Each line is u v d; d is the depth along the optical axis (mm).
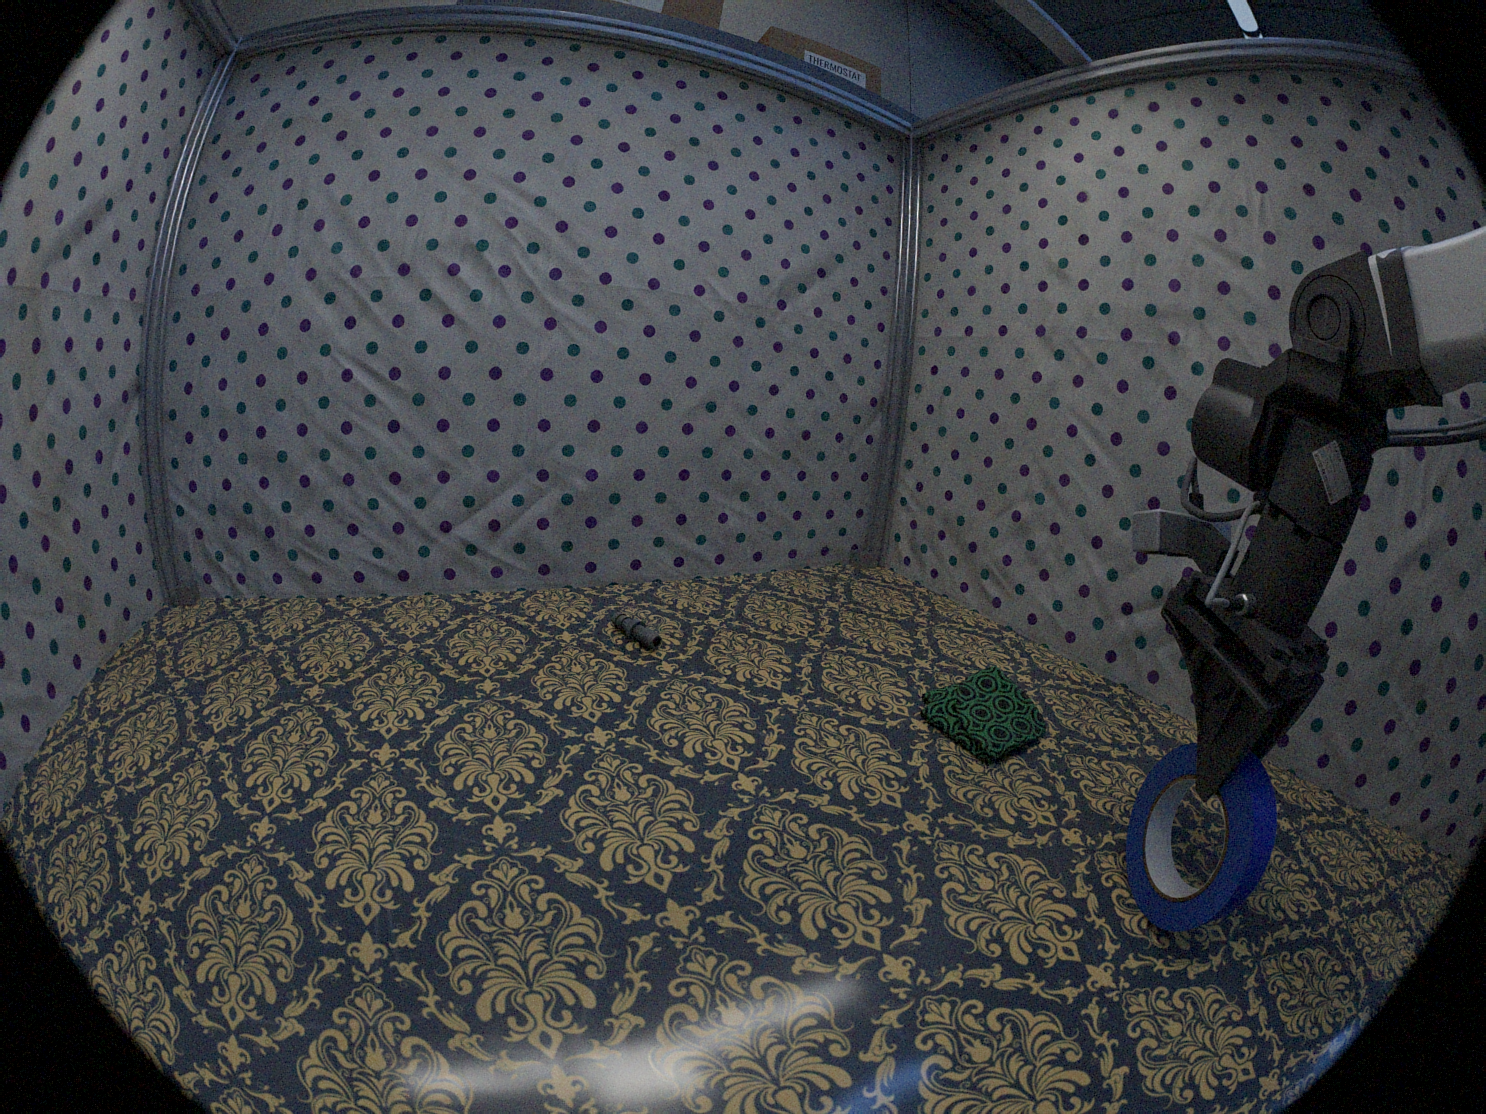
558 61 440
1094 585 503
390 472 503
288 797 205
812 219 661
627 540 664
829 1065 122
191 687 249
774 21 1053
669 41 465
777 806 307
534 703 390
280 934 111
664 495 672
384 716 323
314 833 190
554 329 553
